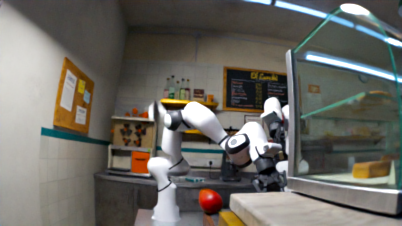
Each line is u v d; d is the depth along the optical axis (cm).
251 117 285.5
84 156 181.5
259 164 86.1
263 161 85.6
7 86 77.8
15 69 82.8
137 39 294.8
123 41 282.4
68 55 141.1
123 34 277.7
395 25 201.7
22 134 92.7
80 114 169.9
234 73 293.0
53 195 122.3
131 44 292.9
